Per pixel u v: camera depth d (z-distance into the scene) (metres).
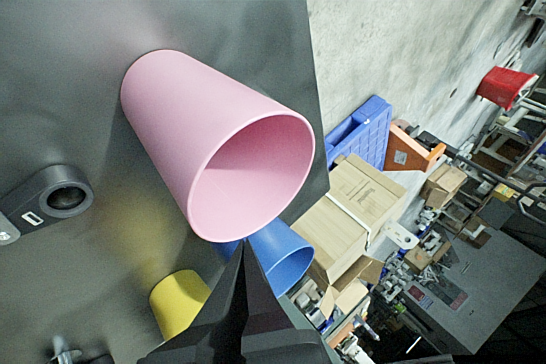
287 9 0.207
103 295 0.263
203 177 0.182
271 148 0.174
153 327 0.355
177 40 0.171
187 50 0.179
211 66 0.195
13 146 0.151
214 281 0.385
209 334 0.123
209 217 0.156
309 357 0.104
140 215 0.234
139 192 0.220
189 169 0.112
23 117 0.147
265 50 0.216
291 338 0.104
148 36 0.160
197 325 0.135
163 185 0.231
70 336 0.268
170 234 0.272
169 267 0.302
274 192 0.173
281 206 0.169
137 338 0.346
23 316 0.221
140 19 0.153
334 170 1.647
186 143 0.115
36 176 0.163
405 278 7.819
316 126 0.320
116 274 0.257
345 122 1.771
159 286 0.302
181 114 0.123
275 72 0.235
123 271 0.261
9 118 0.143
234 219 0.164
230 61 0.202
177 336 0.127
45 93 0.146
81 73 0.151
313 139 0.145
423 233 7.697
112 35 0.149
